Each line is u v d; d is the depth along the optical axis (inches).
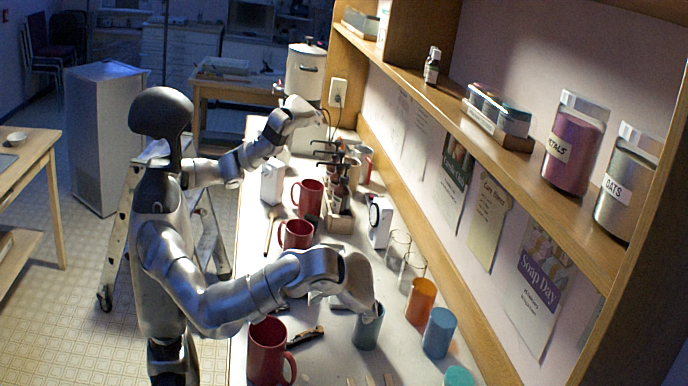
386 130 70.22
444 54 46.78
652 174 15.62
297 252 24.93
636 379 16.22
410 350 37.04
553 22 29.37
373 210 49.96
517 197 21.06
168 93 29.59
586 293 24.77
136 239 29.72
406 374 34.47
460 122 29.59
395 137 65.13
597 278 14.89
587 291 24.69
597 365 14.70
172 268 26.56
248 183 58.75
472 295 39.41
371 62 81.72
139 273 30.85
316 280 24.08
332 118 86.53
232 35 192.47
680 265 13.54
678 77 17.84
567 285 26.56
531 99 32.33
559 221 17.88
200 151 134.96
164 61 120.34
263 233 48.86
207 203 89.81
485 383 34.69
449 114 30.97
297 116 40.45
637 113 21.10
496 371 33.26
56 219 81.41
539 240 30.20
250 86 125.94
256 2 187.90
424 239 50.77
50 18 172.37
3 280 66.66
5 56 140.61
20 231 80.02
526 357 30.46
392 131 66.69
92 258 92.76
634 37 21.14
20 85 157.04
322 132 70.22
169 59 185.61
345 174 51.12
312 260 24.16
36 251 88.99
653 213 12.12
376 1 78.52
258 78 136.32
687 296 14.63
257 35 204.12
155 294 32.17
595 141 19.86
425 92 36.24
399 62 46.40
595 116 19.33
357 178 61.34
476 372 35.74
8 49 142.21
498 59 37.54
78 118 100.80
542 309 29.03
